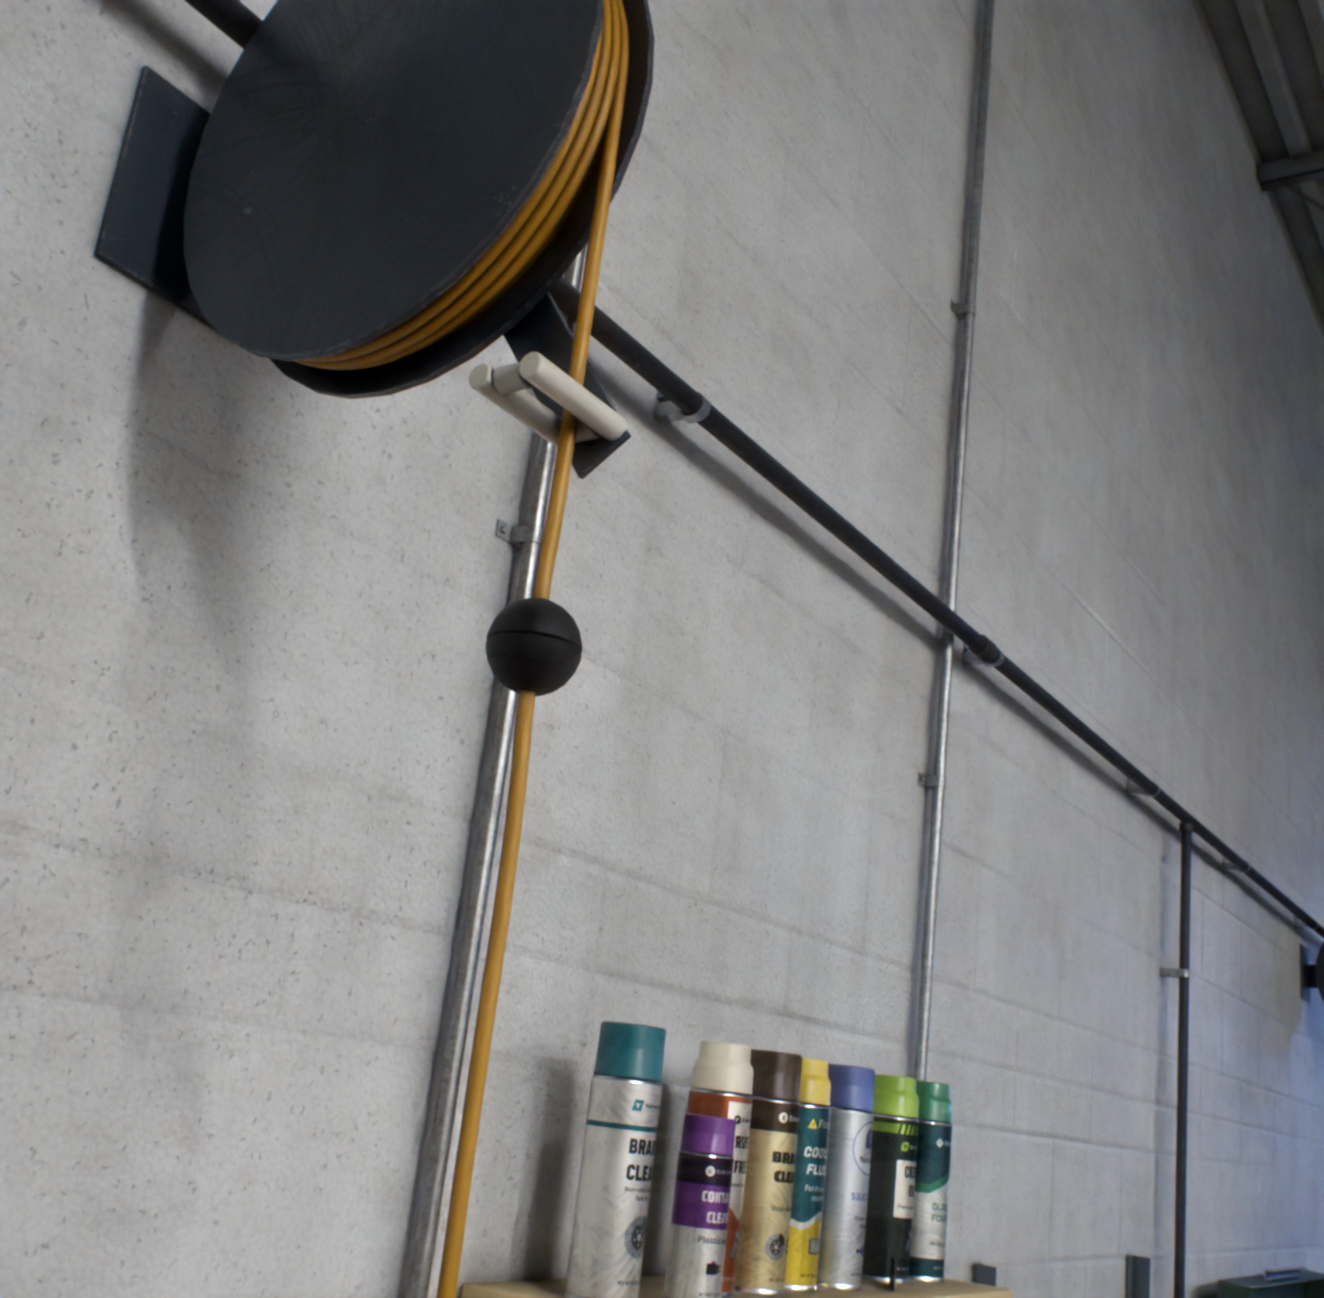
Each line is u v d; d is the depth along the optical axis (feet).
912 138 7.664
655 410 5.430
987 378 8.364
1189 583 11.963
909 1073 6.922
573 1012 4.804
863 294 7.034
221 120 3.539
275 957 3.778
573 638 2.647
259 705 3.786
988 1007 7.793
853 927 6.530
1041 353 9.204
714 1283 4.389
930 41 7.958
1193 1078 11.120
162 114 3.620
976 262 8.071
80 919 3.315
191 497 3.646
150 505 3.544
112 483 3.458
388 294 2.979
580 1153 4.789
